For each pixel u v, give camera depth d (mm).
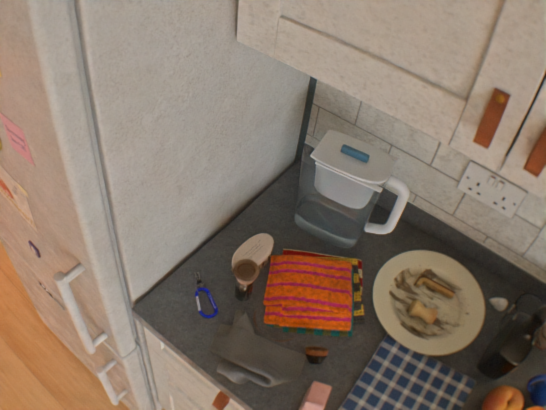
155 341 1088
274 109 1080
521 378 821
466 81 570
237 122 979
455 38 553
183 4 689
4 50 621
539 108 502
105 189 778
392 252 1098
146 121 755
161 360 1151
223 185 1068
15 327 1874
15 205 1032
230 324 975
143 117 745
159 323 976
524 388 800
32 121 676
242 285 971
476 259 1054
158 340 1066
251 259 974
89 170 707
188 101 815
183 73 768
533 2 450
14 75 638
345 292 975
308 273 1017
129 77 678
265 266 1080
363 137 1144
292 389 865
